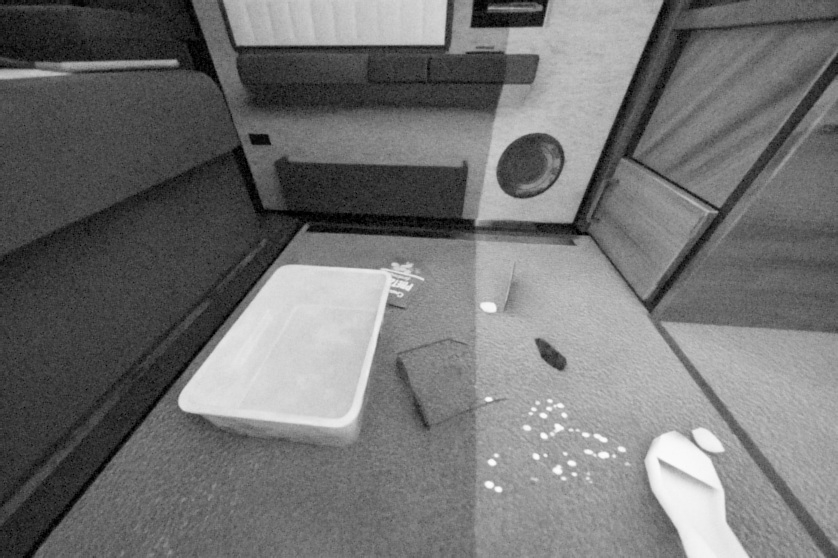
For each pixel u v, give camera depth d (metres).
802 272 0.492
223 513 0.350
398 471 0.385
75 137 0.301
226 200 0.572
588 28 0.599
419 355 0.531
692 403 0.458
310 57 0.618
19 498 0.304
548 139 0.733
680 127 0.564
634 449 0.405
